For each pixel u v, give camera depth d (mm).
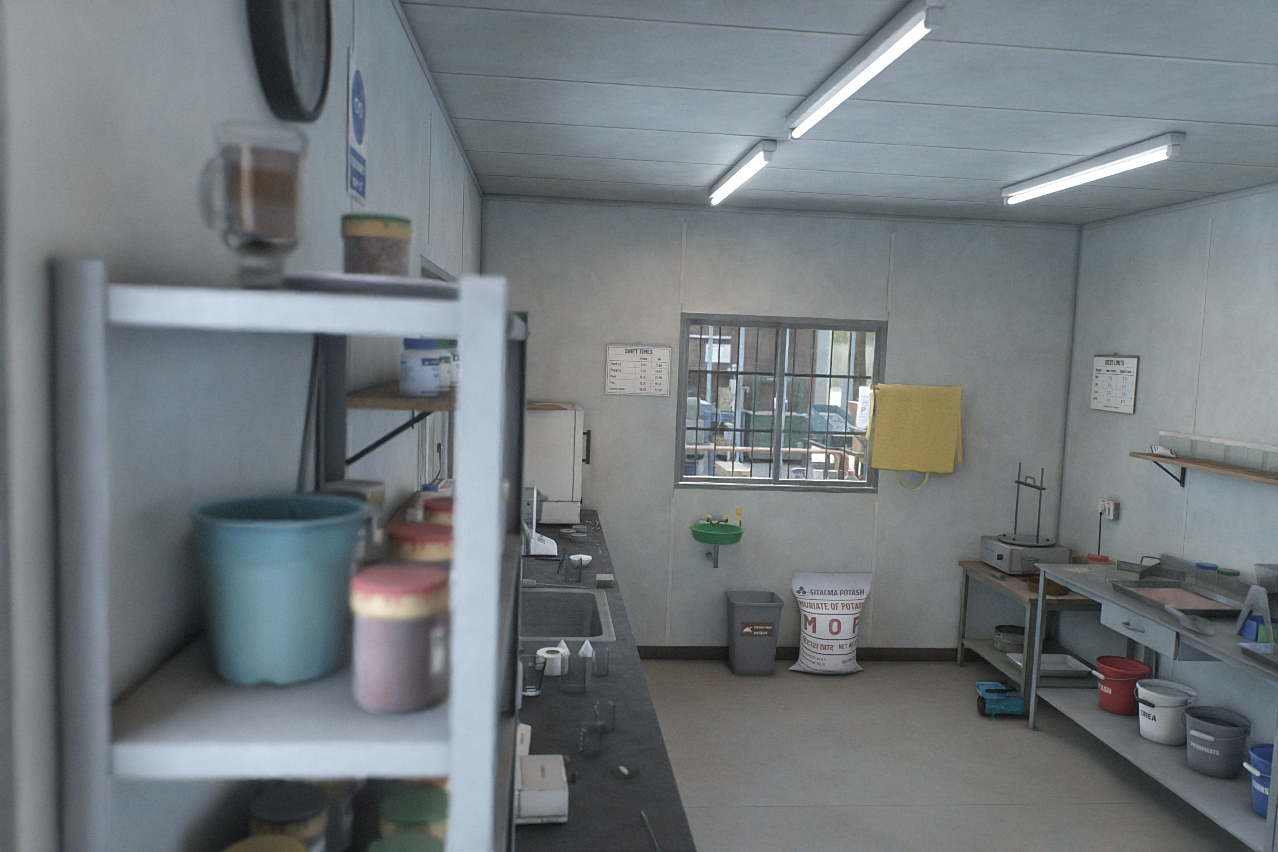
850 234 5506
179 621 1022
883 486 5659
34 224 712
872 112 3191
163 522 971
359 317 757
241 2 1164
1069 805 3971
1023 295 5634
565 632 3674
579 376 5433
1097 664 4524
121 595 879
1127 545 5097
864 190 4726
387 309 759
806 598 5466
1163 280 4863
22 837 720
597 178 4673
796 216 5467
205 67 1051
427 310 762
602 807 1977
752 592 5591
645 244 5402
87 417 741
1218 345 4451
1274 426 4095
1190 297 4655
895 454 5499
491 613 784
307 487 1562
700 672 5423
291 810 1091
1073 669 5080
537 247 5347
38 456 727
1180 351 4717
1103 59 2540
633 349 5435
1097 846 3644
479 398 768
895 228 5527
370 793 1383
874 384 5593
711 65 2728
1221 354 4430
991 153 3760
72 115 763
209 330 1087
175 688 893
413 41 2553
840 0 2186
